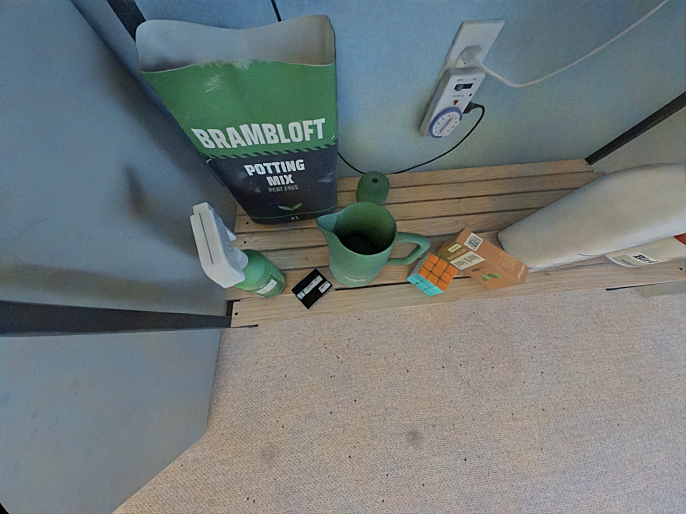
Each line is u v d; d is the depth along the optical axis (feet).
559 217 1.066
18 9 0.604
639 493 1.227
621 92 1.437
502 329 1.609
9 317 0.383
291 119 0.760
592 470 1.271
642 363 1.536
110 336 0.792
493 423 1.354
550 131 1.682
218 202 1.656
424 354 1.514
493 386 1.443
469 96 1.210
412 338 1.560
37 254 0.616
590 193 0.941
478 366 1.493
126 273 0.871
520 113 1.491
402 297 1.250
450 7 0.940
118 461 0.786
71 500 0.635
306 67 0.630
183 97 0.643
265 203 1.192
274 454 1.258
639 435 1.351
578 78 1.312
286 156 0.904
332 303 1.222
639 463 1.289
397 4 0.910
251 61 0.590
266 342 1.521
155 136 1.094
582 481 1.248
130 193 0.922
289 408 1.354
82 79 0.780
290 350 1.501
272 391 1.392
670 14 1.049
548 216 1.113
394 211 1.541
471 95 1.206
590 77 1.315
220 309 1.546
